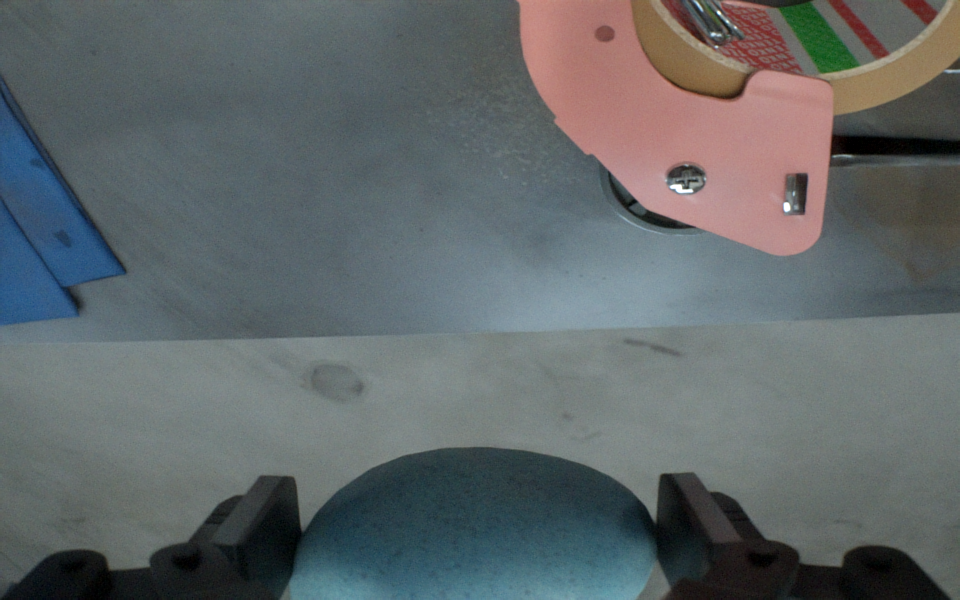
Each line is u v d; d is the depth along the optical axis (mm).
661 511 156
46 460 1720
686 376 1205
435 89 242
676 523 142
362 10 225
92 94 257
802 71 166
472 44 229
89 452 1648
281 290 315
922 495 1373
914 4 157
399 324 321
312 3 225
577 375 1235
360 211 281
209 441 1526
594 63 166
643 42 166
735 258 274
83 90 256
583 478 152
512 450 162
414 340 1226
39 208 297
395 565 136
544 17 160
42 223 303
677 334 1143
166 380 1397
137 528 1900
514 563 135
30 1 231
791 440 1289
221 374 1358
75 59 247
